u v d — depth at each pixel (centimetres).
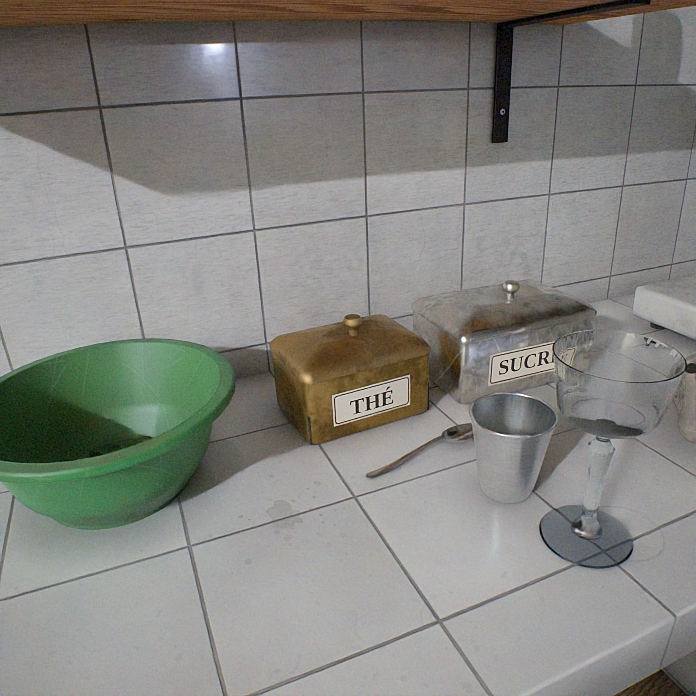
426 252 79.2
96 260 63.0
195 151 62.8
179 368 60.4
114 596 42.0
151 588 42.6
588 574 42.0
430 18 64.3
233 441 61.0
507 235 83.5
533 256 86.8
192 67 59.6
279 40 61.9
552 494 50.7
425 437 60.1
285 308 74.0
